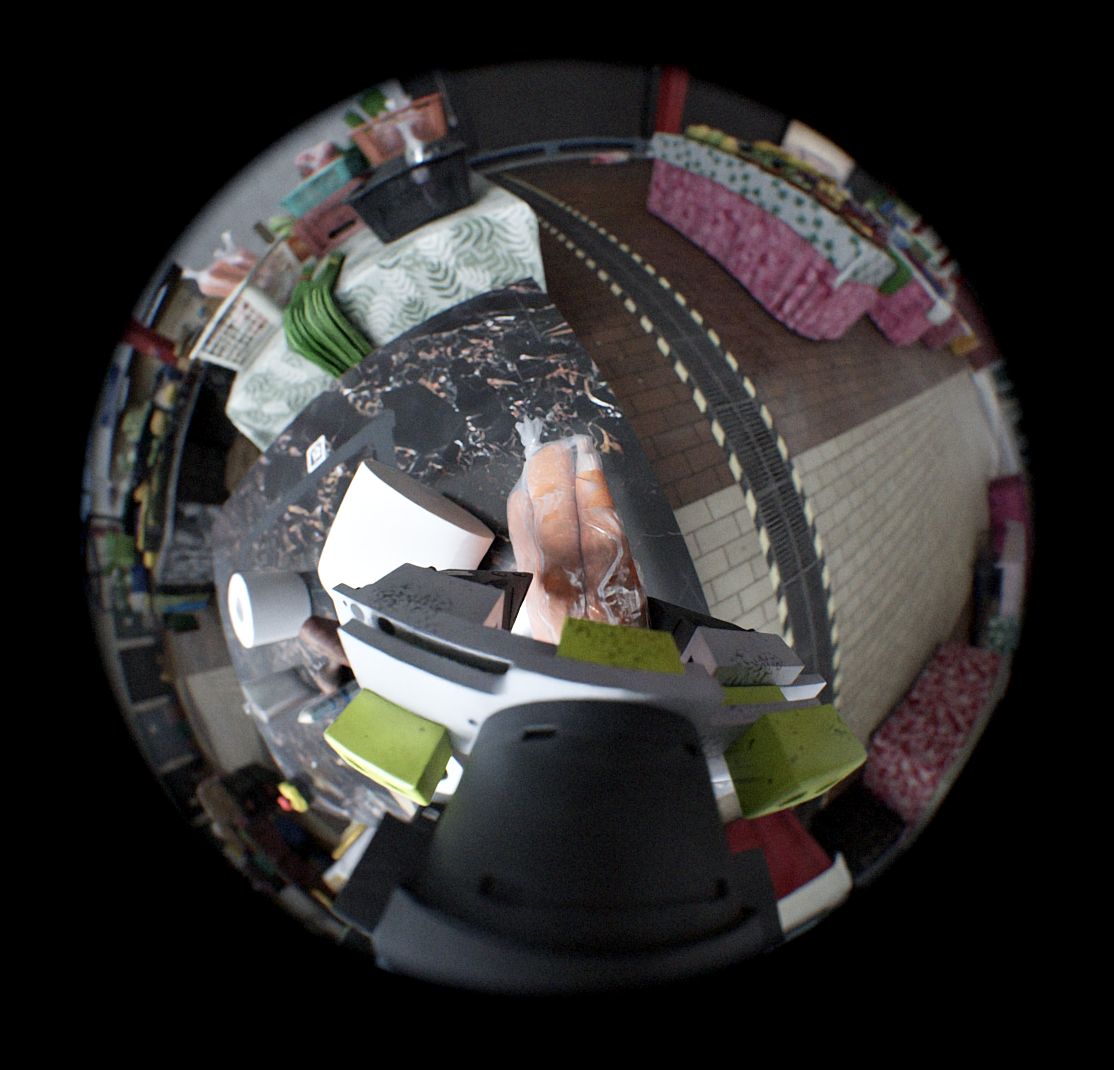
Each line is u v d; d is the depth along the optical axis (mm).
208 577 827
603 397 268
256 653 283
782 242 629
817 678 60
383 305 371
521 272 434
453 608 68
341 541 137
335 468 293
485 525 264
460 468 273
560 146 1480
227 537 322
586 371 273
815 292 697
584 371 273
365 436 292
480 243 327
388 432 288
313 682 265
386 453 285
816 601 941
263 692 187
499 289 302
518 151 1494
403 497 139
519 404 275
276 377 346
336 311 293
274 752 259
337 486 289
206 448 952
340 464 292
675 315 1161
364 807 233
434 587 76
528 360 281
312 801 226
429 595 71
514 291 299
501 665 54
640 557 249
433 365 294
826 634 914
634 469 257
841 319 787
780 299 949
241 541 311
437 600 70
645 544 249
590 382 271
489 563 260
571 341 280
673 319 1162
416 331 307
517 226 312
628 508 254
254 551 302
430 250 301
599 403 268
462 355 291
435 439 280
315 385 448
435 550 154
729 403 1083
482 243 329
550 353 280
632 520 253
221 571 318
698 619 97
